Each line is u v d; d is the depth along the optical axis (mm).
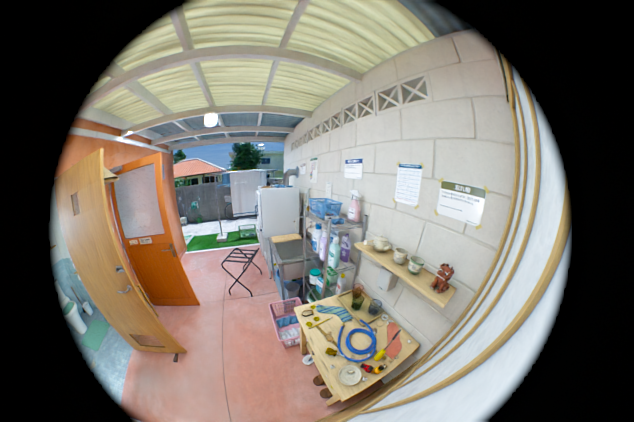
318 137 1455
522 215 95
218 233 3924
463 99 238
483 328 94
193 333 1104
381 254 747
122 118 463
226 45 354
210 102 955
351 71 650
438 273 435
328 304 937
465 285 390
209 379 693
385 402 195
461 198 399
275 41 413
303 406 630
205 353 934
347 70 640
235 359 973
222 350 1032
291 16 215
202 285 1888
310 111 1489
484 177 286
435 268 544
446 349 216
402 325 706
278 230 2046
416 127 508
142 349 574
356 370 482
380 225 874
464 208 392
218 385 670
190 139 2155
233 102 1193
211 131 1691
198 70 458
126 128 599
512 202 164
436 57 212
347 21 239
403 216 705
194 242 3288
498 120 147
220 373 789
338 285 1200
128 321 491
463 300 385
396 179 708
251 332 1316
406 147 600
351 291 1041
